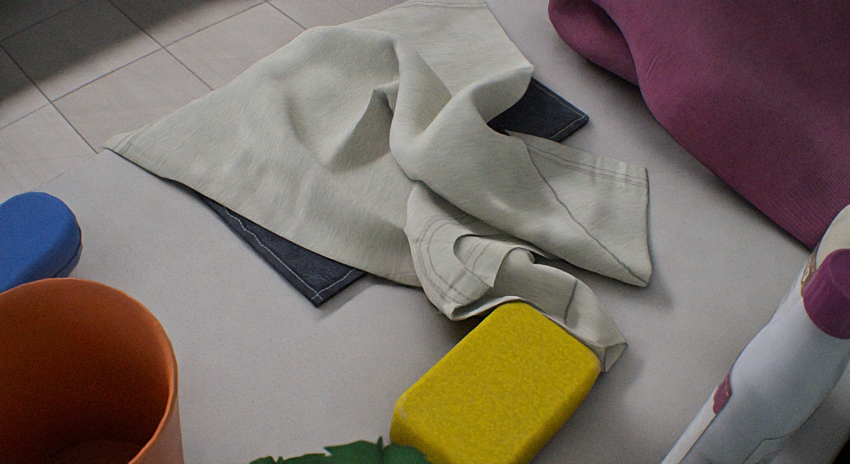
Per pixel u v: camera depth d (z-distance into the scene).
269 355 0.508
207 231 0.563
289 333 0.520
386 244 0.559
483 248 0.544
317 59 0.679
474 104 0.601
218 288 0.535
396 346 0.524
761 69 0.682
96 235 0.548
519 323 0.503
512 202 0.584
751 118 0.637
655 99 0.645
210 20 2.092
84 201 0.566
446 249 0.538
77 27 2.024
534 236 0.571
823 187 0.646
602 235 0.586
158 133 0.606
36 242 0.469
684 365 0.540
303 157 0.581
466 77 0.690
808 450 0.506
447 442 0.446
